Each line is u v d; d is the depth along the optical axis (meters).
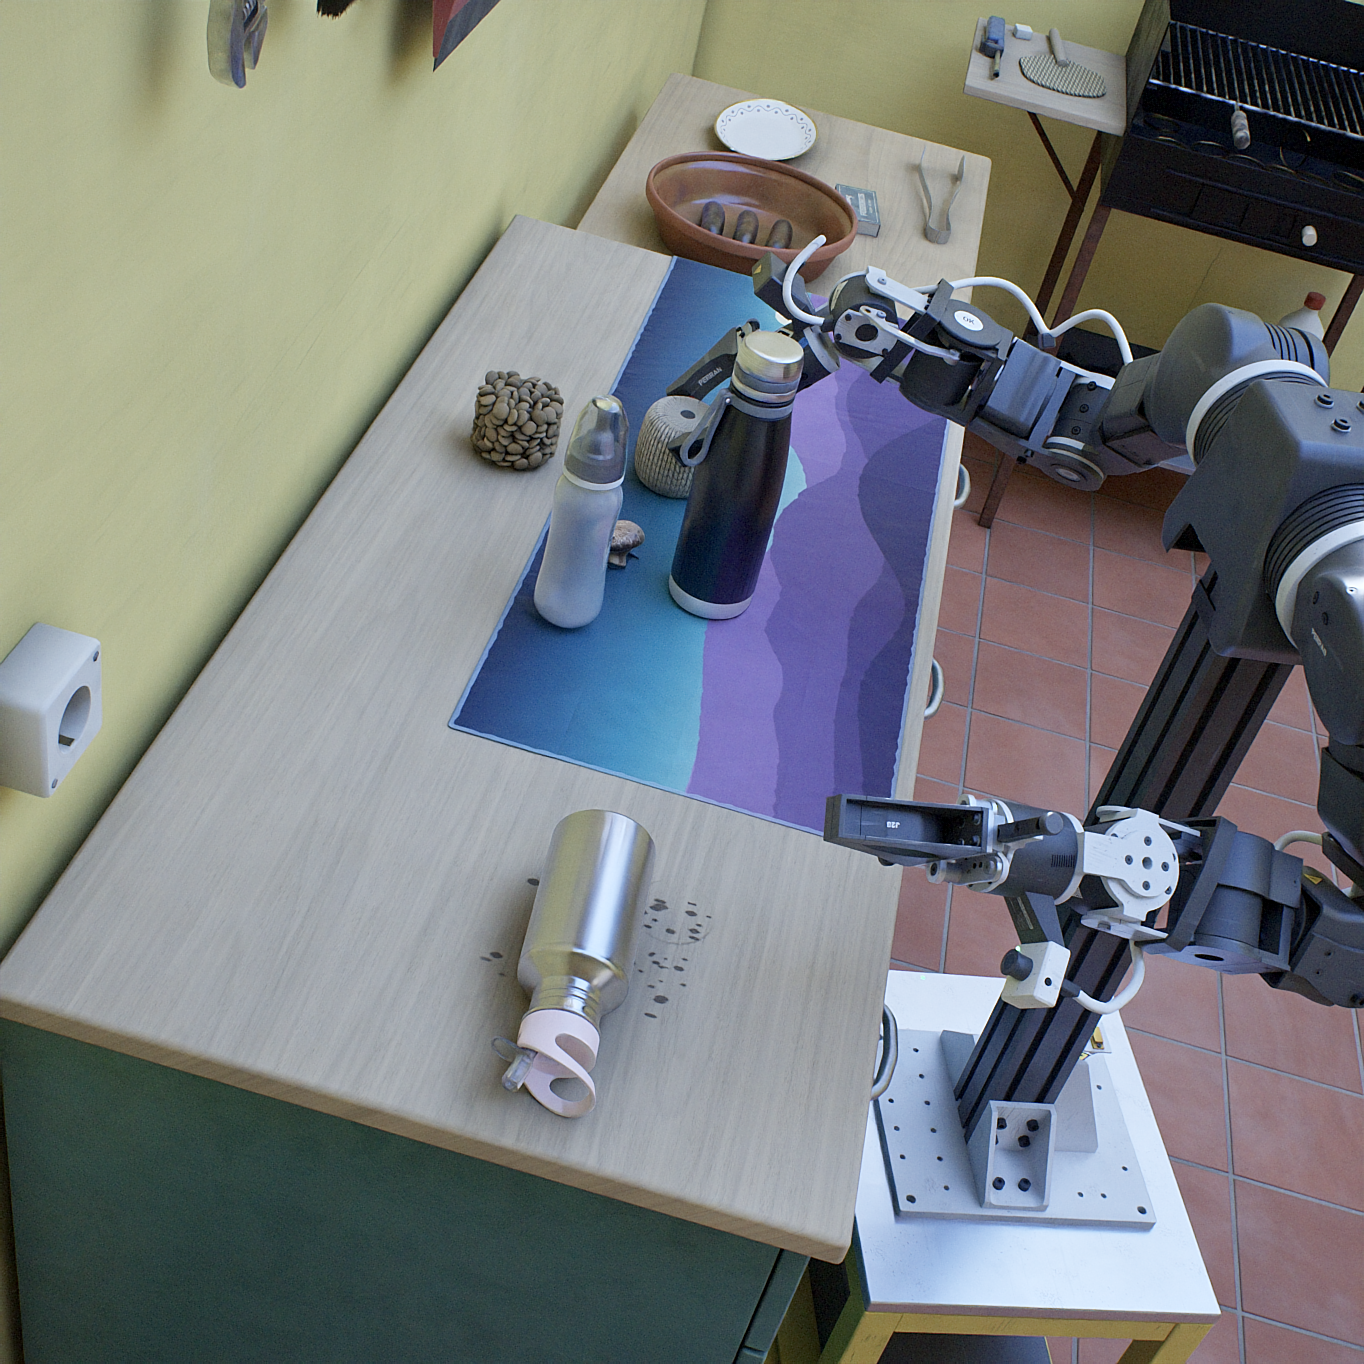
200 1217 1.173
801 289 1.468
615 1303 1.136
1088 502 3.441
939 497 1.682
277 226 1.228
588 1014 1.055
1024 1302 1.473
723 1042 1.122
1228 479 1.164
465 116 1.675
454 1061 1.069
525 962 1.078
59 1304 1.281
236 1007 1.068
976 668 2.950
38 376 0.920
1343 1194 2.240
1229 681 1.225
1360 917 1.084
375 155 1.415
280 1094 1.046
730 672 1.411
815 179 2.341
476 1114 1.043
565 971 1.065
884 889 1.257
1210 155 2.794
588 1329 1.161
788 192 2.359
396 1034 1.076
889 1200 1.524
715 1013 1.139
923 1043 1.655
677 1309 1.126
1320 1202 2.226
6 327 0.869
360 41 1.294
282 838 1.181
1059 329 1.474
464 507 1.515
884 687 1.437
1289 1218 2.194
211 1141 1.116
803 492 1.640
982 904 2.517
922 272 2.344
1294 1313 2.087
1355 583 1.022
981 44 2.935
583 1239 1.100
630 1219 1.077
